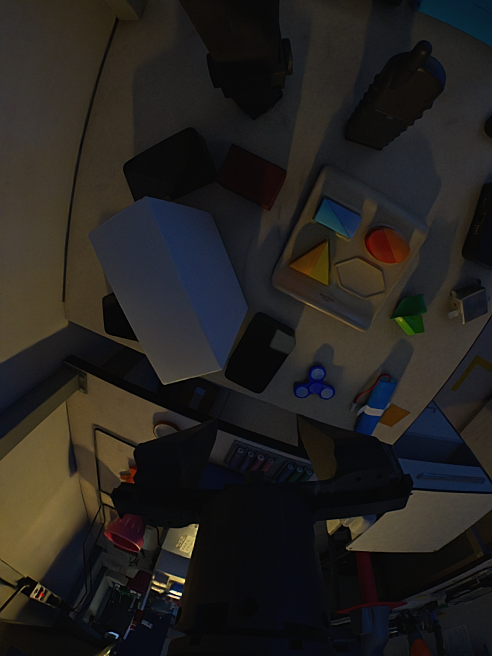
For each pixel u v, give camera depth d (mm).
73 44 198
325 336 386
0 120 181
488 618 796
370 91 166
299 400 444
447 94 207
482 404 1317
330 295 349
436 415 932
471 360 1224
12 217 267
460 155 239
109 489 730
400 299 341
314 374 404
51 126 251
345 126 257
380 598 1164
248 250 350
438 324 344
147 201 164
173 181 291
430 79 118
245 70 149
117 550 1084
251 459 503
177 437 145
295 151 283
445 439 788
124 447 597
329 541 2013
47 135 254
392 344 372
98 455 644
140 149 306
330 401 435
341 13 186
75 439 634
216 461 555
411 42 186
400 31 182
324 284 343
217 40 102
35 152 251
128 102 276
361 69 219
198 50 235
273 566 65
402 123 182
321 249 308
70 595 842
